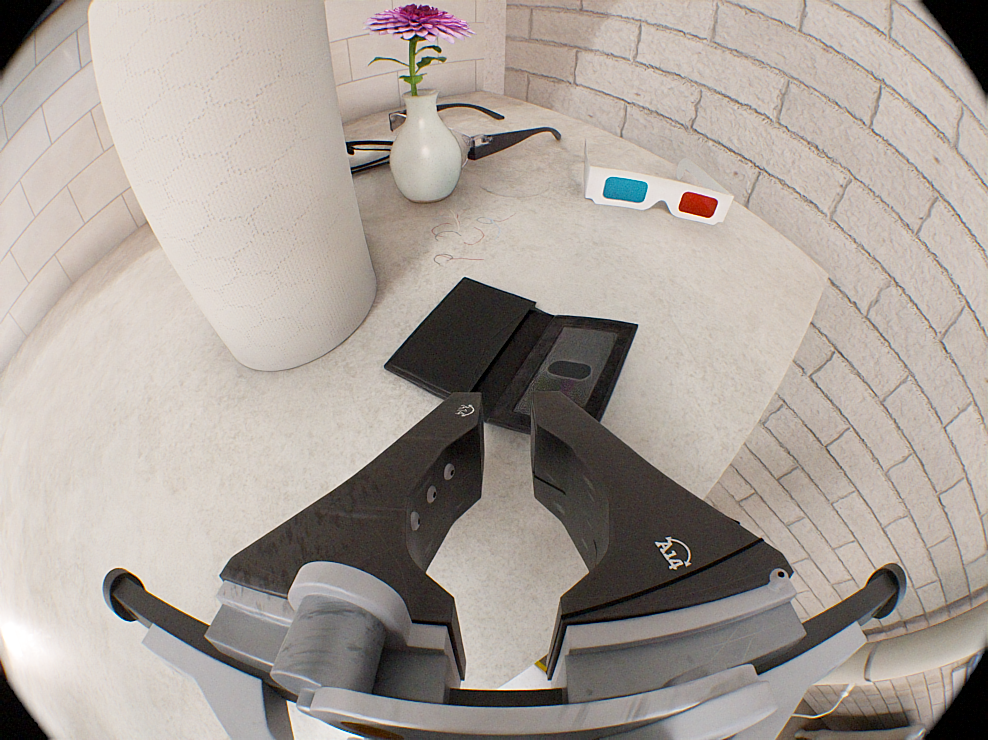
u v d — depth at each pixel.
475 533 0.146
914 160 0.120
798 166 0.269
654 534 0.057
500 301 0.213
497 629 0.122
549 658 0.053
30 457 0.131
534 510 0.152
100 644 0.075
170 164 0.082
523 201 0.290
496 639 0.120
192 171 0.089
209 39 0.056
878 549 0.308
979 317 0.099
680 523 0.058
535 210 0.281
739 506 0.620
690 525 0.057
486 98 0.503
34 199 0.144
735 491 0.616
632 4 0.284
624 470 0.075
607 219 0.278
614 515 0.063
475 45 0.460
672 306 0.223
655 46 0.313
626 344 0.175
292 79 0.093
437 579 0.134
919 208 0.144
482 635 0.121
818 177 0.253
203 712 0.078
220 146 0.089
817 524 0.441
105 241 0.293
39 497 0.115
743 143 0.314
